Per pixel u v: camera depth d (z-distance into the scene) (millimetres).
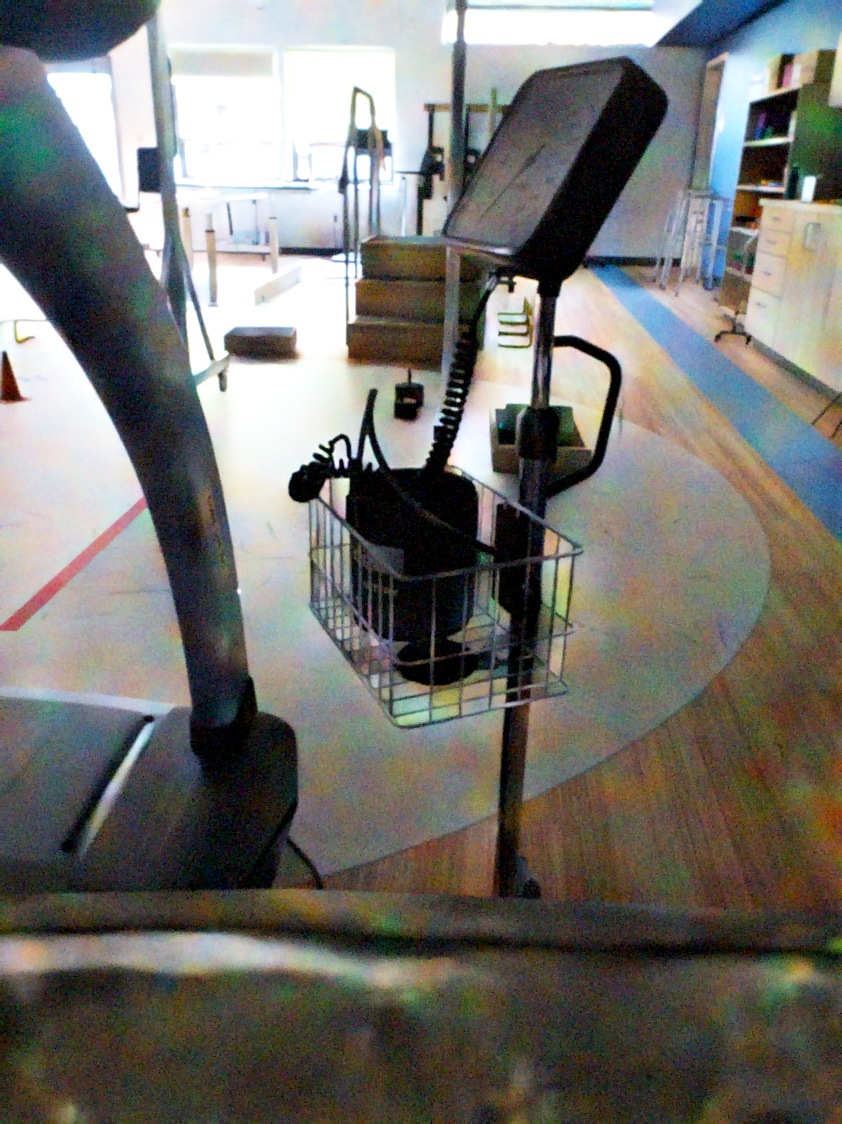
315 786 1643
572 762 1727
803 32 6934
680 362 5444
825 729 1849
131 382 774
